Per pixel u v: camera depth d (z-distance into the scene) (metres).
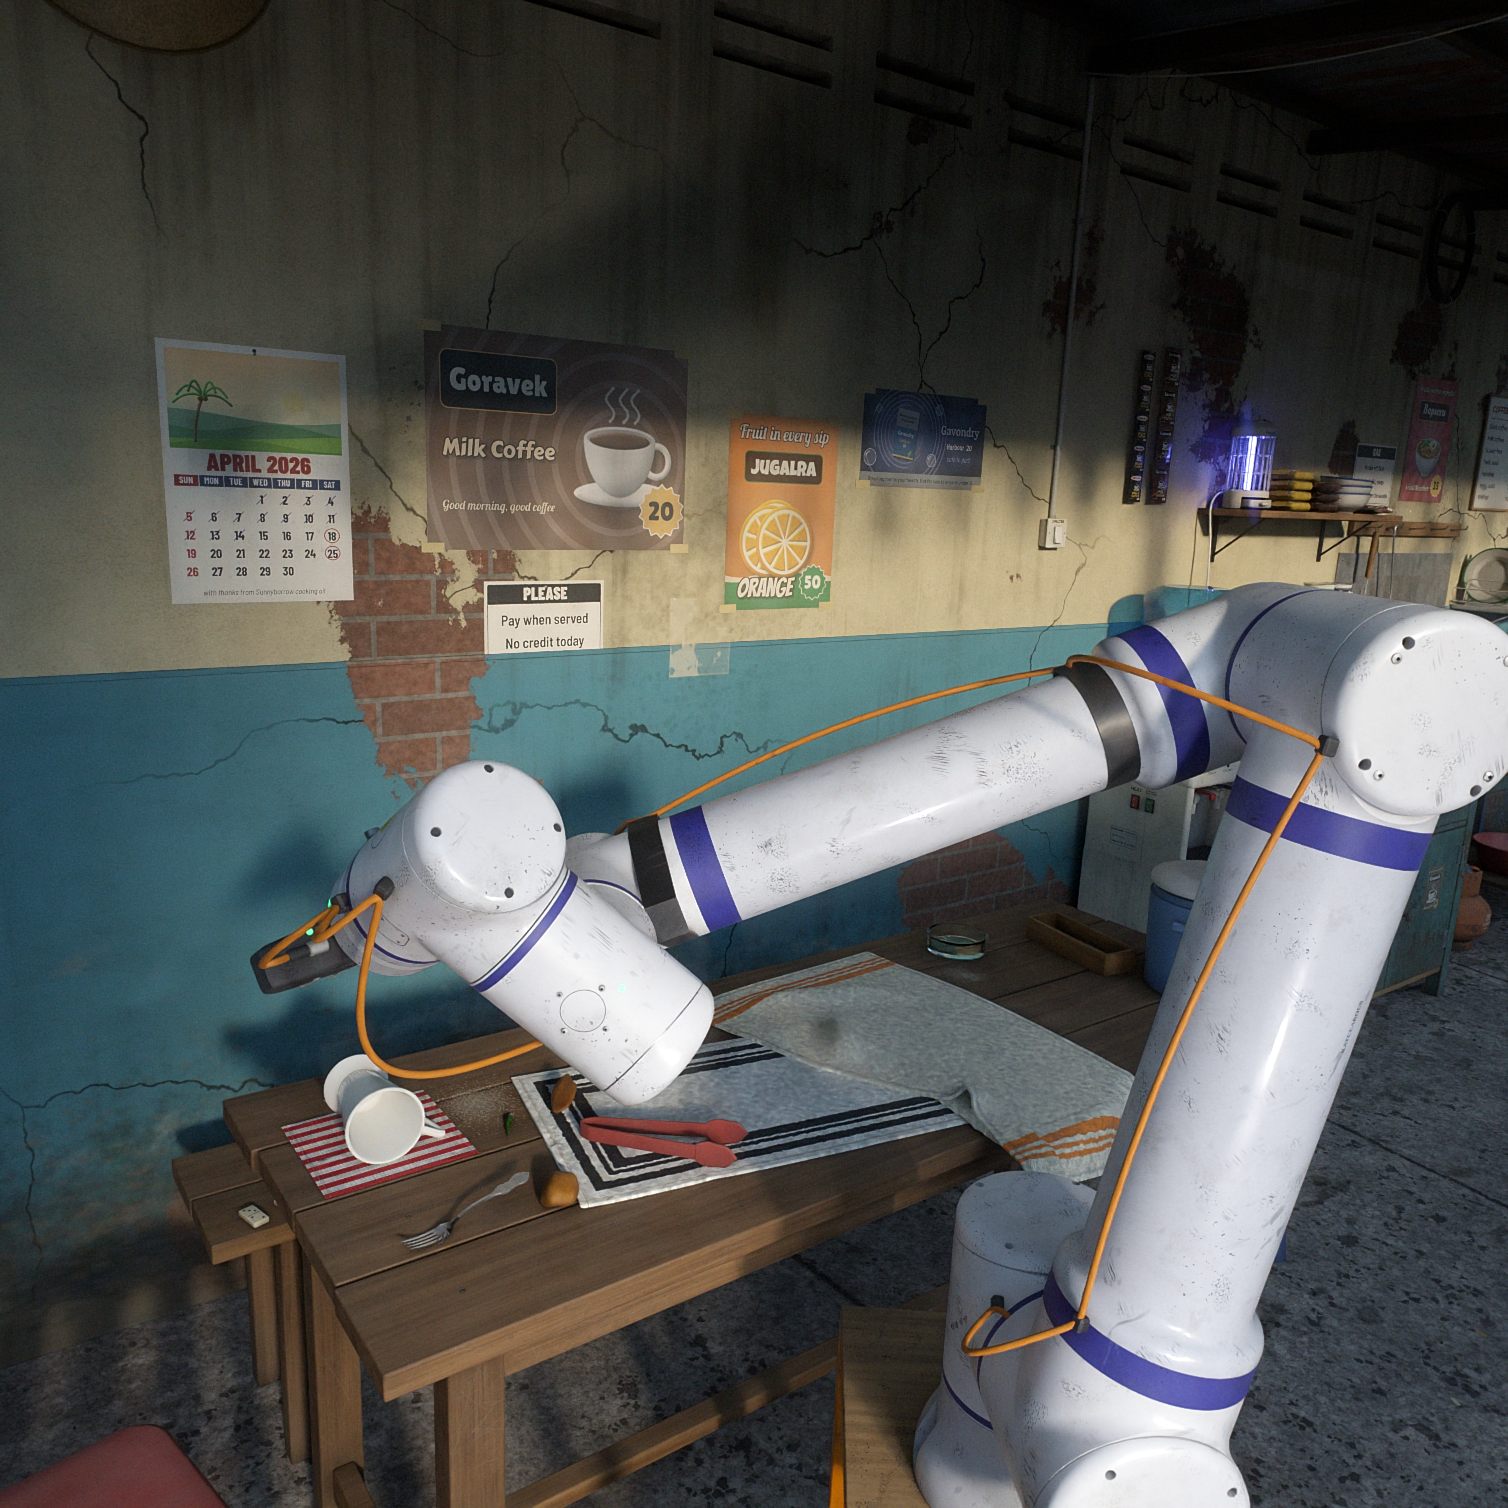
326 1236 1.288
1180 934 1.955
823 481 2.739
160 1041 2.129
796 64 2.489
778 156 2.502
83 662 1.942
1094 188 3.056
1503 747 0.762
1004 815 0.936
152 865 2.062
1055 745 0.918
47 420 1.847
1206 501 3.592
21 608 1.877
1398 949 3.709
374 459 2.146
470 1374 1.194
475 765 0.746
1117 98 3.039
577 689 2.474
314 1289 1.598
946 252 2.816
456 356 2.192
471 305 2.191
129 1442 1.374
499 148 2.164
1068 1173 1.511
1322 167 3.593
